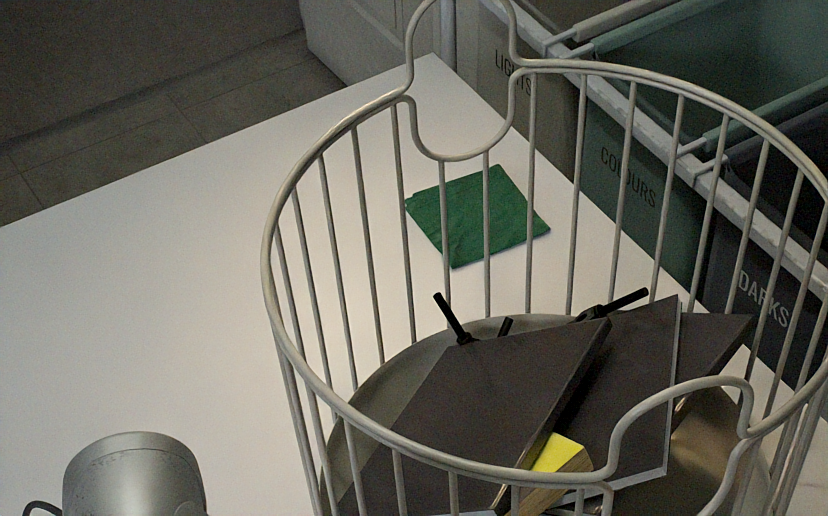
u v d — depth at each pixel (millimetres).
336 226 1518
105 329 1429
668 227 1797
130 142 2923
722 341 1188
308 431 1334
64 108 3002
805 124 1691
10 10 3240
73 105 3008
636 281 1449
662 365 1179
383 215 1527
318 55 3070
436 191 1544
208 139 2922
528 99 1973
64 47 3143
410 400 1283
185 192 1561
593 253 1478
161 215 1537
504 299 1439
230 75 3060
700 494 1264
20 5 3252
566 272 1461
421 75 1684
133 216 1538
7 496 1296
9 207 2803
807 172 1072
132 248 1505
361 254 1488
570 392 1169
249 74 3060
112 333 1425
